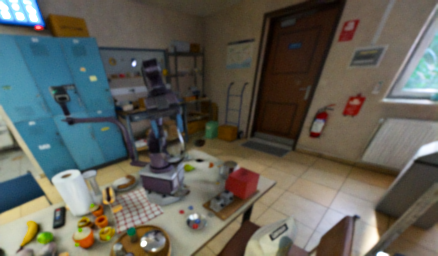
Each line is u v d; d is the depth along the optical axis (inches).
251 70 123.32
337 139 101.34
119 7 98.60
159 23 116.06
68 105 87.18
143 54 115.92
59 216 33.20
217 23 128.62
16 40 68.04
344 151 101.07
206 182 42.33
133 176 43.66
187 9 118.41
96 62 83.79
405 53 72.31
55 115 85.48
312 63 101.78
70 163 98.69
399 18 70.13
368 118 88.18
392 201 63.89
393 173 88.93
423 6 65.27
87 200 33.64
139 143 121.82
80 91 88.07
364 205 71.98
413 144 77.36
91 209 32.55
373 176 90.06
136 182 42.68
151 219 32.29
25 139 81.63
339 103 94.37
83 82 86.46
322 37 94.27
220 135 148.58
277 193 81.81
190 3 108.58
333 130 101.10
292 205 74.17
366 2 74.67
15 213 78.79
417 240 56.76
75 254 26.67
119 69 110.00
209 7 117.09
